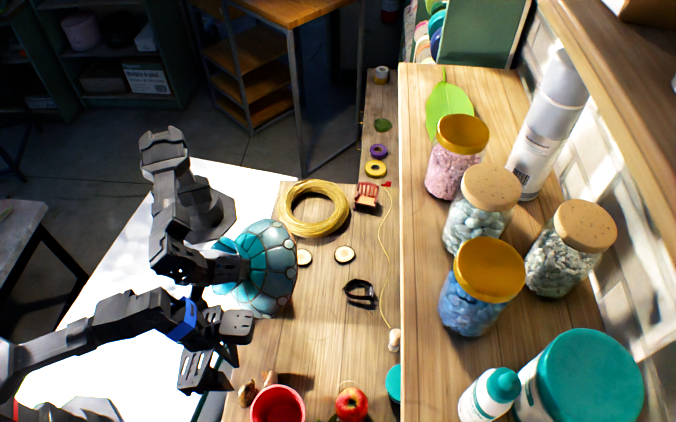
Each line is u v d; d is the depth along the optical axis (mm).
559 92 472
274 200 1293
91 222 2257
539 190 612
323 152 2606
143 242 1193
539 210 610
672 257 150
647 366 424
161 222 677
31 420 672
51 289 1977
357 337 929
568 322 493
